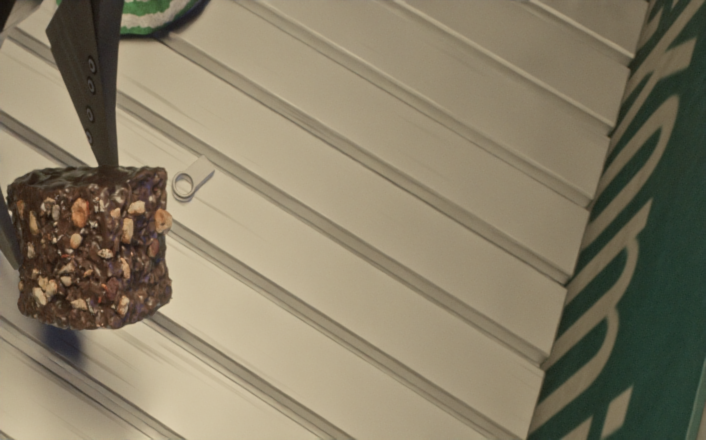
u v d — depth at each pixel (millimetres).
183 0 621
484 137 631
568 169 625
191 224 600
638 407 618
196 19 644
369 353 589
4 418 557
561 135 632
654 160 771
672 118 769
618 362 680
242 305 585
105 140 484
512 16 658
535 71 646
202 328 580
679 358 588
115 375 568
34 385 564
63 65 492
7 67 626
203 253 608
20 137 626
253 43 641
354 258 598
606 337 721
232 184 609
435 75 641
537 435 786
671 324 618
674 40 842
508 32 654
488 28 654
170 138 631
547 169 624
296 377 574
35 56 630
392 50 645
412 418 570
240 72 634
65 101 621
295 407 574
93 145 501
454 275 598
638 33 659
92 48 452
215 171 611
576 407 725
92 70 462
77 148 611
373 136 625
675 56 822
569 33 666
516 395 577
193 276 589
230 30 643
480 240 606
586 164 626
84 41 457
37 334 573
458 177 619
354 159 633
